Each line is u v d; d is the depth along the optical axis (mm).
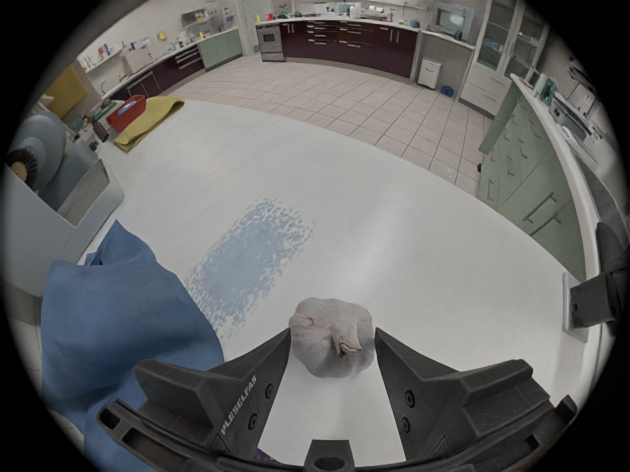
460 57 1758
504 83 1393
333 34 2157
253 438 57
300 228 193
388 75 2370
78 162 236
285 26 2324
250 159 246
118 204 234
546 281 139
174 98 363
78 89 604
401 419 61
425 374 56
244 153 254
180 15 2113
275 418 116
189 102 391
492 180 958
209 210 211
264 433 109
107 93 1906
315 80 2389
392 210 196
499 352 119
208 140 282
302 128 272
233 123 299
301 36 2404
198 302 162
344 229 189
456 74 2020
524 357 109
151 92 2698
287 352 103
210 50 3082
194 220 206
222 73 3153
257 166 238
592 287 82
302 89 2235
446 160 1486
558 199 321
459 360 124
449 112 1928
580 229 198
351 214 197
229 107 335
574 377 69
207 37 2770
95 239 209
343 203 203
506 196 709
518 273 151
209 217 206
